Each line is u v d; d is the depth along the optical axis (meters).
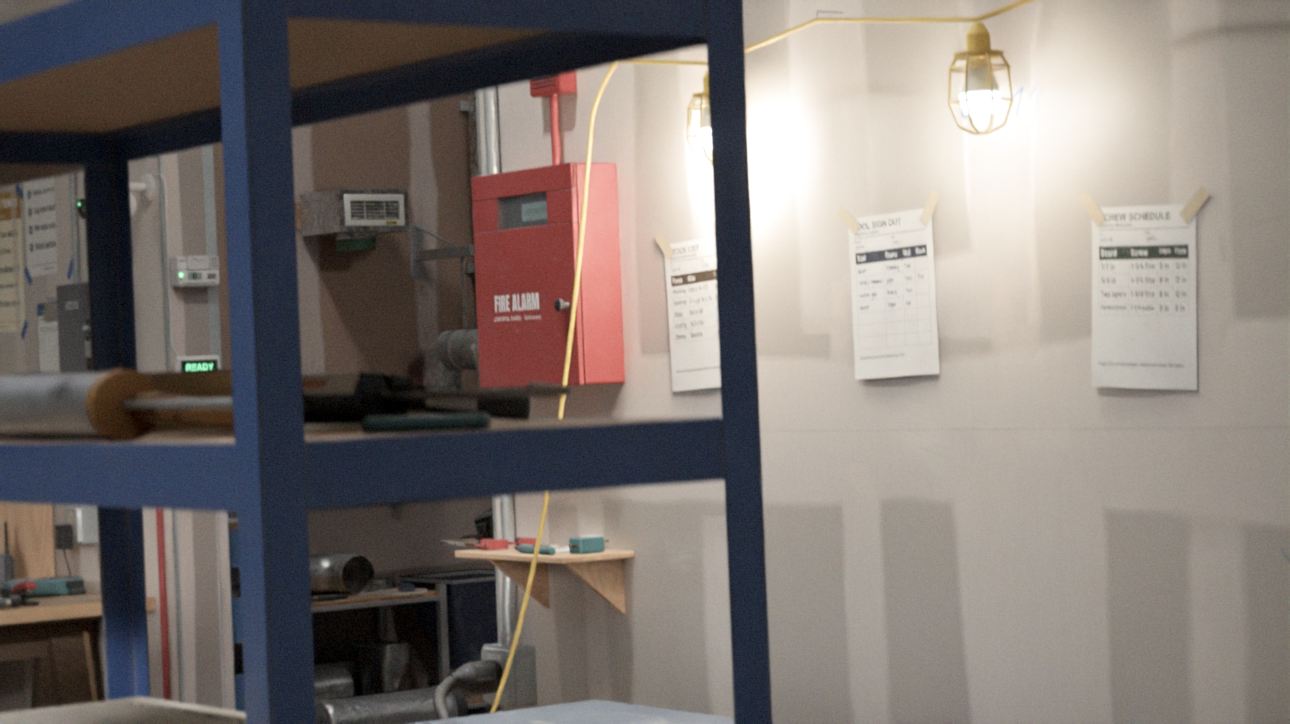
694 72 5.026
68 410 2.288
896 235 4.576
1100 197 4.188
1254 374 3.945
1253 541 3.958
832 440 4.734
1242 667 3.983
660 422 2.148
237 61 1.941
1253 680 3.967
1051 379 4.287
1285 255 3.892
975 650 4.452
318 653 10.355
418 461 2.015
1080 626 4.252
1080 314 4.231
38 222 7.513
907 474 4.576
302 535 1.953
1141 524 4.140
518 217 5.422
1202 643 4.045
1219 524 4.010
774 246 4.850
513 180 5.340
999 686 4.407
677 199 5.083
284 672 1.942
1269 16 3.901
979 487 4.431
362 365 10.500
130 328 3.164
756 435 2.200
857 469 4.681
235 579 10.092
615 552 5.214
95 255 3.169
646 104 5.154
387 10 2.010
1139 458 4.137
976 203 4.415
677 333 5.091
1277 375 3.910
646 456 2.139
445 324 10.727
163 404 2.192
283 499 1.945
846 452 4.704
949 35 4.456
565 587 5.434
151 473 2.086
